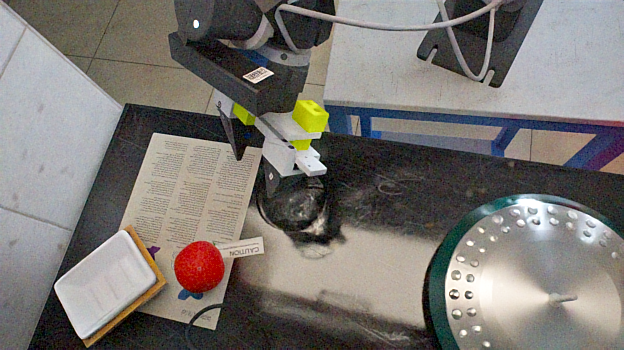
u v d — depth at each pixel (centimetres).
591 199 52.6
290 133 39.8
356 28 65.4
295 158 40.5
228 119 48.5
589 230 45.2
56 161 56.0
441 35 61.7
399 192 56.3
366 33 64.8
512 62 58.7
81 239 60.2
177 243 58.0
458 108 58.5
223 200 59.2
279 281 54.4
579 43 59.4
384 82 61.5
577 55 58.8
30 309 55.6
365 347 50.3
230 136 50.6
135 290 53.8
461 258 46.4
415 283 52.0
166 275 56.6
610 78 56.9
